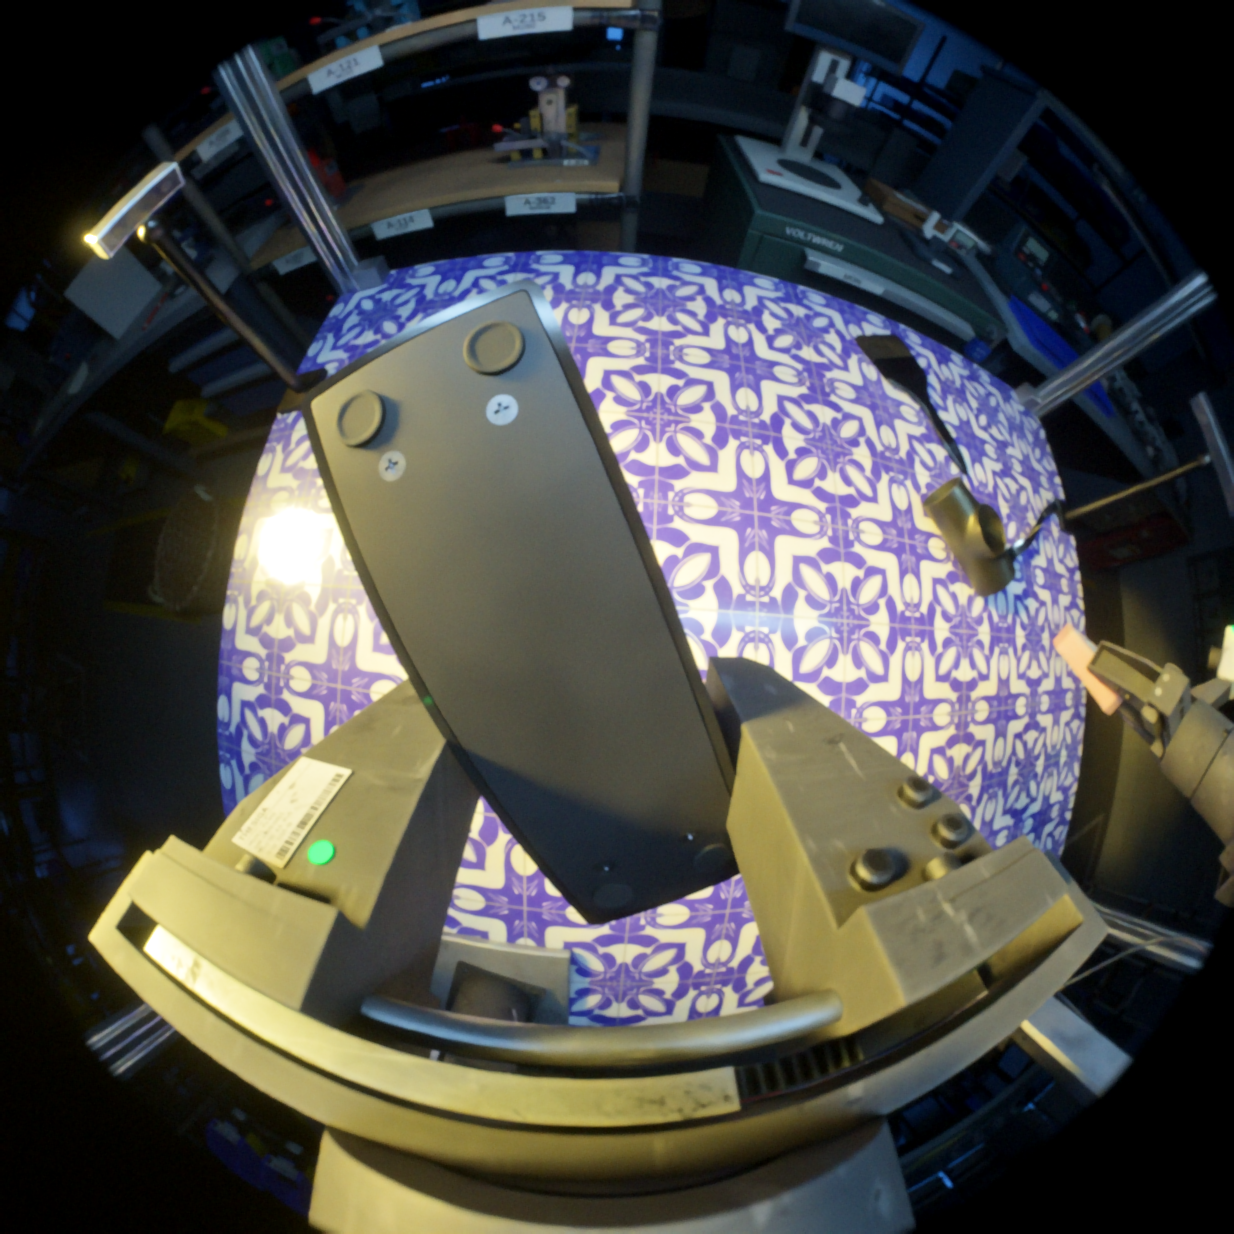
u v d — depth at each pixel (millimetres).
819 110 237
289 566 310
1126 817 979
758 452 345
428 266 370
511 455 55
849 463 350
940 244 336
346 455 51
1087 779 1177
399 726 66
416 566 57
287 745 287
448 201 342
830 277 448
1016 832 305
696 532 331
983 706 325
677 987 274
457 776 68
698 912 288
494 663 62
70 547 1031
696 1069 933
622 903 78
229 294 354
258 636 299
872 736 315
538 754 67
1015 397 405
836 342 376
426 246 677
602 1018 265
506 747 66
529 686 64
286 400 322
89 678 955
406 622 59
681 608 322
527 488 57
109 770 900
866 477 349
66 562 1012
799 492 342
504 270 369
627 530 60
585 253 378
